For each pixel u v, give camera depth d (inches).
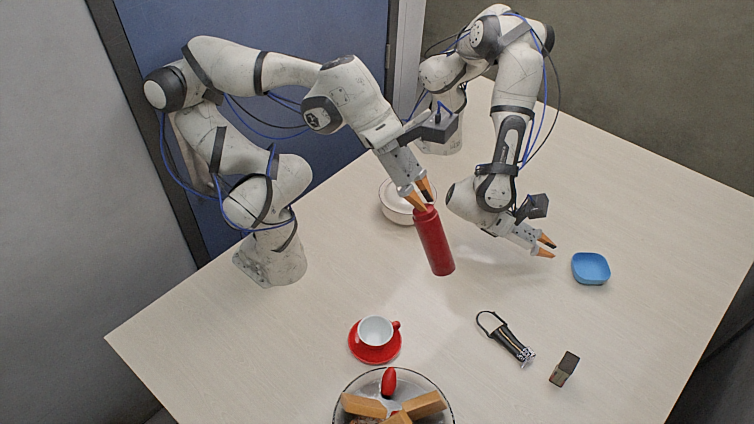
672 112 112.63
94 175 50.61
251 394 50.40
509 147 50.62
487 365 52.46
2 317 51.41
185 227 63.89
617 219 65.62
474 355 53.19
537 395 50.40
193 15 49.36
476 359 52.89
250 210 47.37
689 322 55.80
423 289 58.53
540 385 51.08
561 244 62.91
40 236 49.74
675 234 64.00
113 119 48.90
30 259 50.27
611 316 56.27
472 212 56.07
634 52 110.55
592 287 58.77
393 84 82.42
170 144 55.61
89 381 66.31
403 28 76.74
